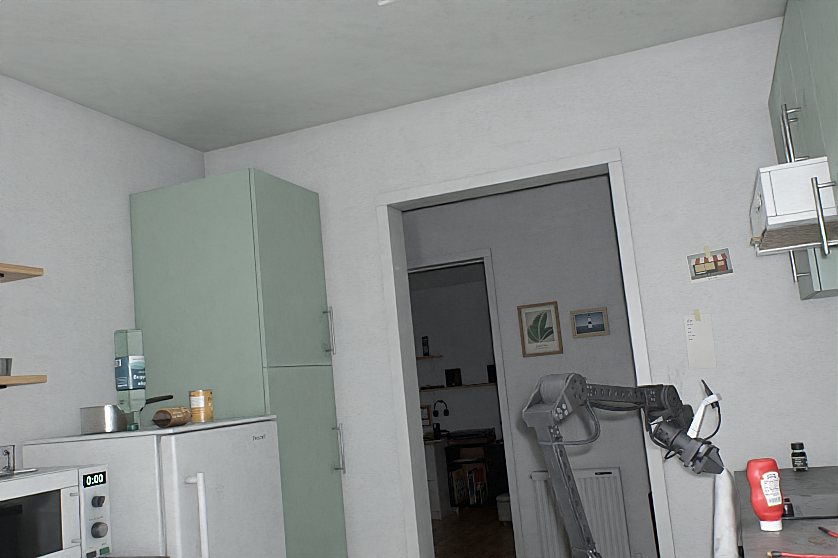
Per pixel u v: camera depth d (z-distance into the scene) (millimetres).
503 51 2748
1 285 2420
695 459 1812
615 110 2859
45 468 2167
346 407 3150
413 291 8249
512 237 4740
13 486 1857
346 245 3220
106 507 2122
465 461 7490
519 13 2469
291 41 2509
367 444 3101
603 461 4417
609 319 4479
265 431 2570
